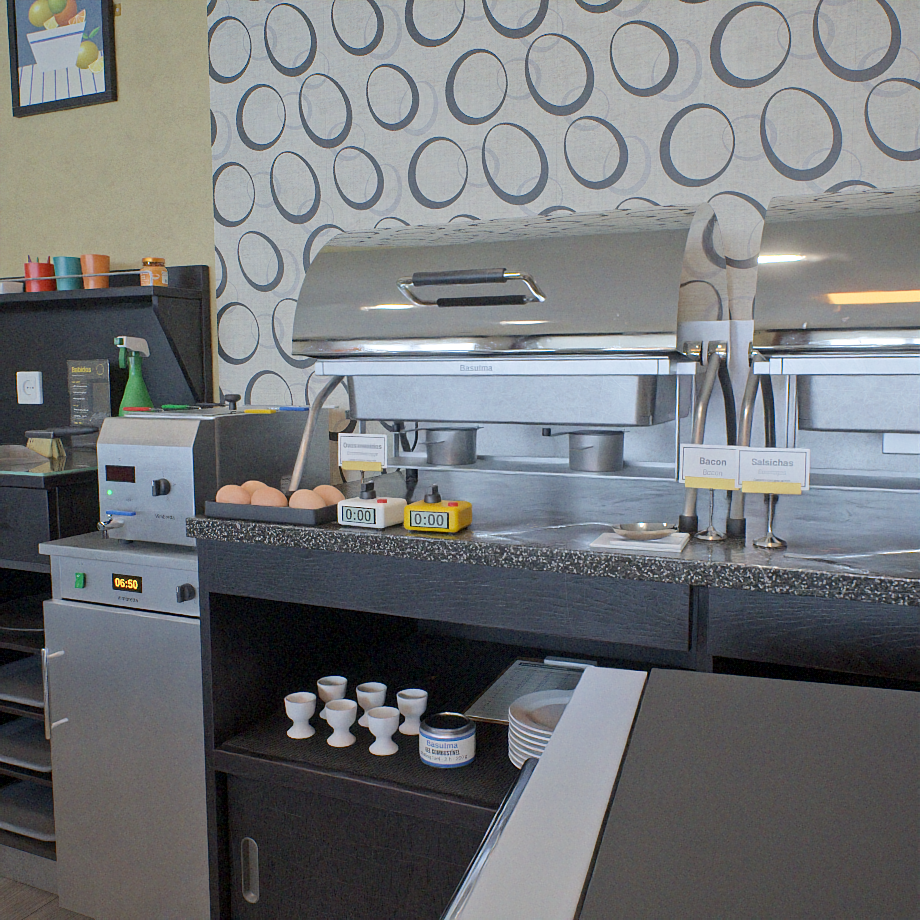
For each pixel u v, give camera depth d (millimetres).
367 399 1464
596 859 495
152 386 2214
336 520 1303
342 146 1962
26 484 1758
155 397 2213
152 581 1590
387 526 1232
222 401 2165
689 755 595
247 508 1300
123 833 1645
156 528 1587
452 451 1537
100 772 1655
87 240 2298
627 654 1786
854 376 1156
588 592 1103
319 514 1261
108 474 1621
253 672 1462
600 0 1701
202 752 1546
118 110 2216
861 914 422
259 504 1298
